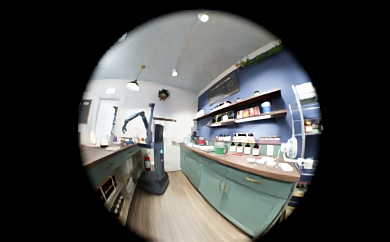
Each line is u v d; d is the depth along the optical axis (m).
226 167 0.636
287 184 0.171
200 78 1.647
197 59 1.049
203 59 1.046
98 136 0.889
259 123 0.815
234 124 1.202
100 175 0.157
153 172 1.219
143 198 0.655
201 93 2.309
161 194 0.853
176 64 1.135
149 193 0.816
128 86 0.886
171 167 1.897
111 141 0.653
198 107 2.452
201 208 0.700
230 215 0.431
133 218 0.255
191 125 2.339
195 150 1.107
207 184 0.861
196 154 1.183
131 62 0.739
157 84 1.727
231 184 0.544
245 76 0.950
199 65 1.211
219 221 0.454
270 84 0.610
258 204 0.278
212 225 0.405
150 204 0.595
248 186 0.403
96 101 0.670
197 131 1.685
